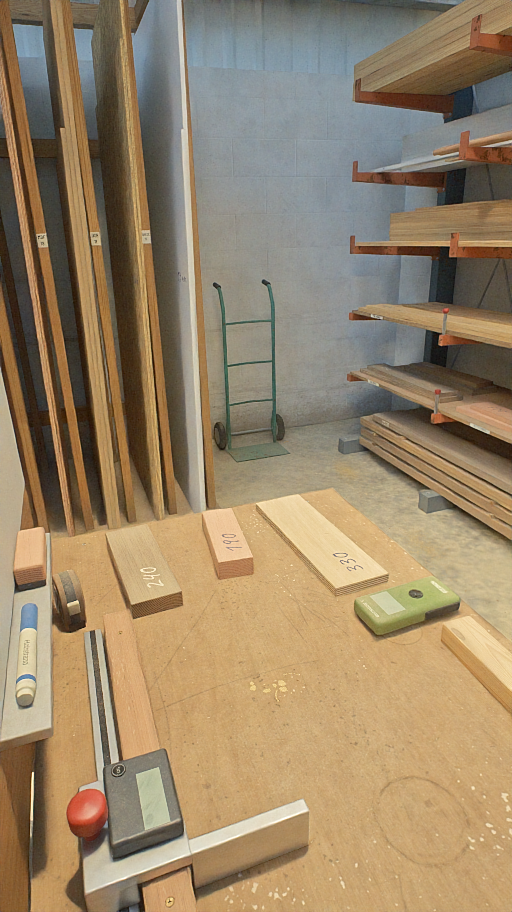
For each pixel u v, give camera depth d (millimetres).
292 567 948
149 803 489
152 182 2912
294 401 4314
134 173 2227
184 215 2345
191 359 2587
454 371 3303
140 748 580
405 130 3852
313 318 4121
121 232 2765
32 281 2222
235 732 637
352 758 600
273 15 3510
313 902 472
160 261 2992
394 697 676
